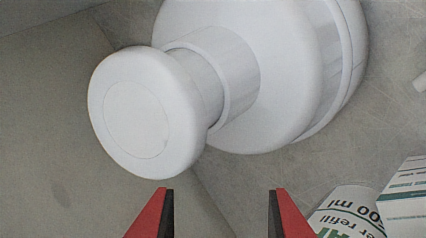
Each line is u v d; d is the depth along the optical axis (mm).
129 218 451
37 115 438
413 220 332
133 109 292
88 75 483
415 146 381
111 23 471
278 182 441
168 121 283
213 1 339
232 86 314
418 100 370
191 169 512
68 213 420
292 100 337
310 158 421
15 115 426
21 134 423
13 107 428
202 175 475
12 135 418
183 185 498
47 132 437
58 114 449
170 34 361
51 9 488
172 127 284
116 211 446
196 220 492
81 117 462
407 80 370
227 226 511
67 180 431
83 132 457
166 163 294
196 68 305
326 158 415
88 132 460
